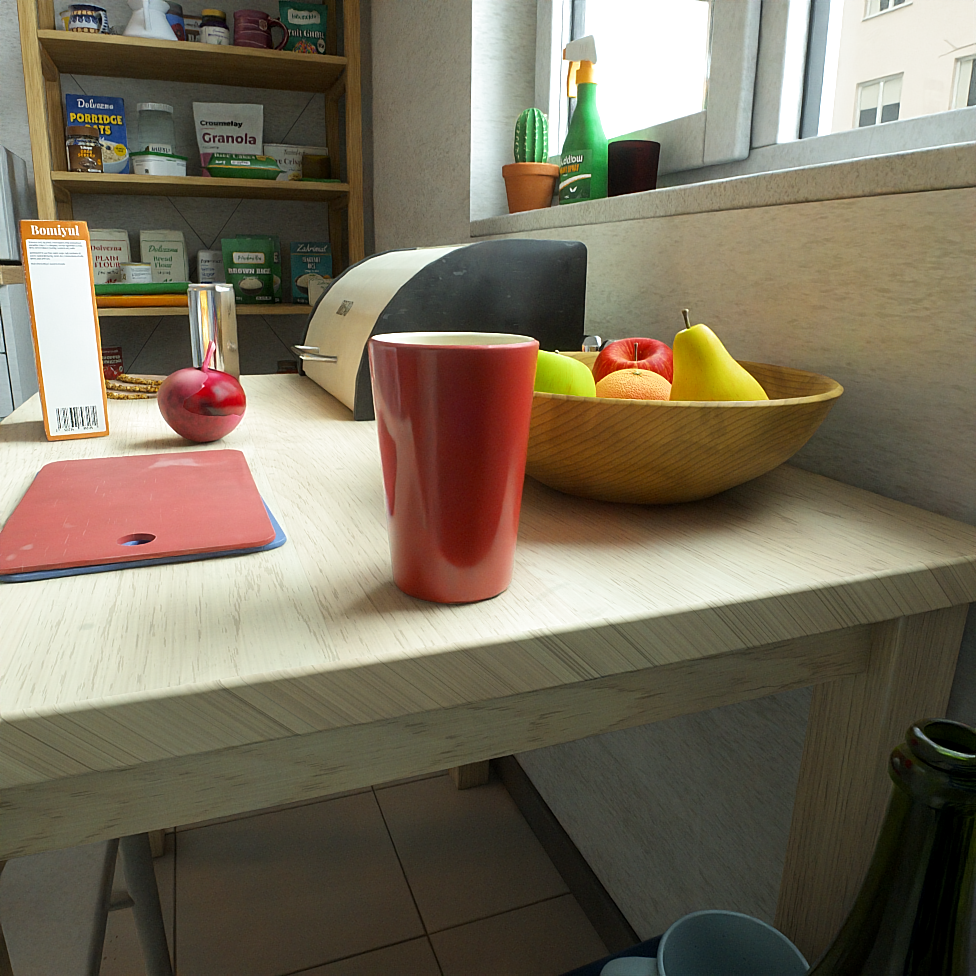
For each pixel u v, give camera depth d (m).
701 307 0.746
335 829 1.244
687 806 0.839
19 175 1.838
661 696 0.414
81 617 0.330
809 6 0.765
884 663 0.456
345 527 0.454
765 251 0.656
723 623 0.363
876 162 0.541
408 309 0.766
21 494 0.508
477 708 0.372
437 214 1.490
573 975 0.479
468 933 1.047
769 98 0.795
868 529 0.465
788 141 0.797
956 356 0.496
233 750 0.331
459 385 0.314
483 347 0.312
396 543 0.352
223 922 1.054
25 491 0.515
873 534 0.456
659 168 0.955
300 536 0.437
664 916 0.902
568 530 0.455
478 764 1.347
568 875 1.124
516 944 1.031
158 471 0.542
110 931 1.031
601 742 1.021
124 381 0.945
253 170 1.881
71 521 0.431
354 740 0.352
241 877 1.137
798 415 0.441
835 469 0.604
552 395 0.431
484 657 0.319
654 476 0.451
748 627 0.369
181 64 1.849
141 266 1.930
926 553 0.425
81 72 1.913
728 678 0.429
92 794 0.313
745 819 0.744
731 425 0.424
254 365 2.305
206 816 0.335
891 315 0.542
